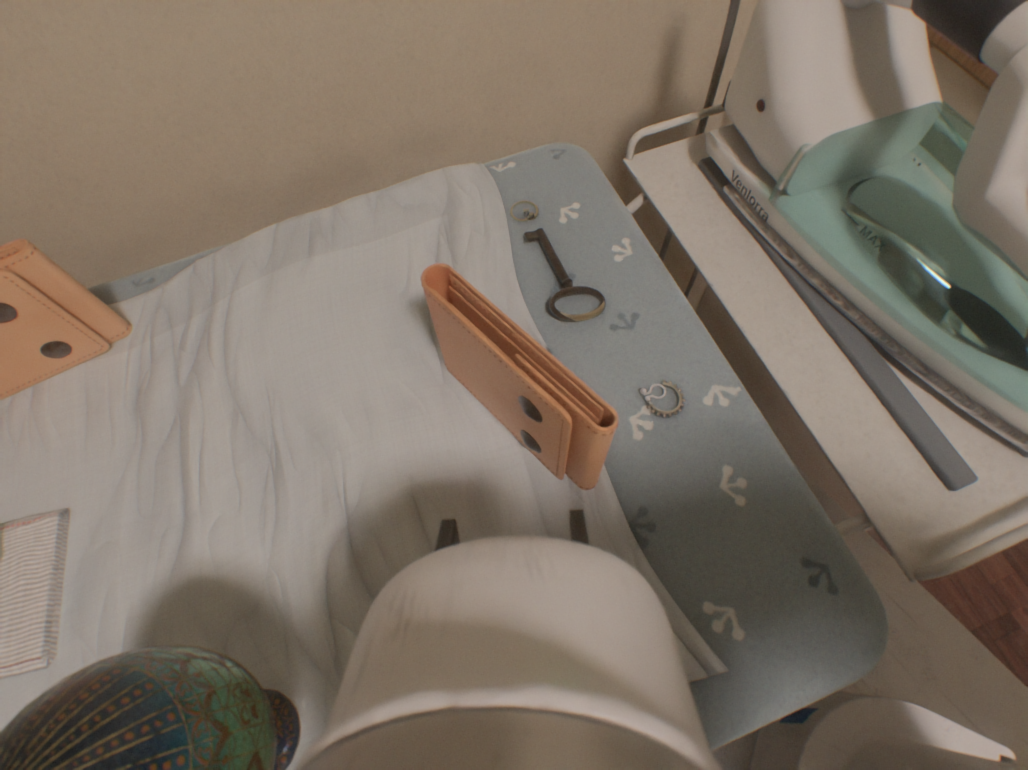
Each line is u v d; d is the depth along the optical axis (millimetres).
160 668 158
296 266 353
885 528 277
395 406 303
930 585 1038
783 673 235
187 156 415
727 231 372
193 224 466
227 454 295
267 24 360
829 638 240
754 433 286
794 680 234
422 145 483
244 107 400
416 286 339
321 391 311
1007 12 223
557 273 334
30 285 275
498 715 72
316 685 242
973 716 385
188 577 267
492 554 120
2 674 246
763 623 244
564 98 495
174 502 285
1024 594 1020
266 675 245
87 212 423
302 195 482
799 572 253
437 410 301
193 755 145
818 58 297
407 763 68
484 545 124
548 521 269
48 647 250
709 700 232
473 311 244
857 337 322
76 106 359
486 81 453
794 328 334
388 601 120
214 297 345
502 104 477
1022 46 221
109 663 156
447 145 493
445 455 289
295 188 473
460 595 110
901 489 286
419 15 390
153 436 303
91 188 408
